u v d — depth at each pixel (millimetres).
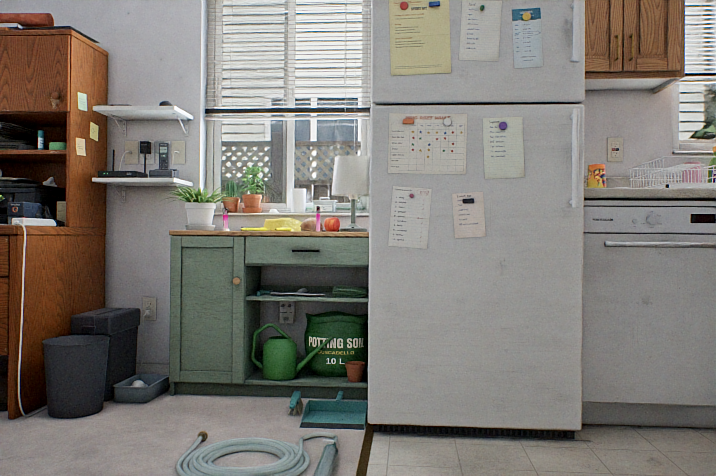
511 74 2199
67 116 2754
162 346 3078
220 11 3164
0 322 2387
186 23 3077
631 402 2302
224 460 1971
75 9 3124
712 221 2278
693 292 2286
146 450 2056
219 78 3162
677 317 2291
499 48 2202
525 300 2190
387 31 2235
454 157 2212
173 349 2745
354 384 2697
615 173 2906
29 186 2703
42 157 2903
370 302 2236
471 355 2205
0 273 2388
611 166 2907
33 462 1938
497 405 2196
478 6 2209
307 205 3155
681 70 2590
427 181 2220
